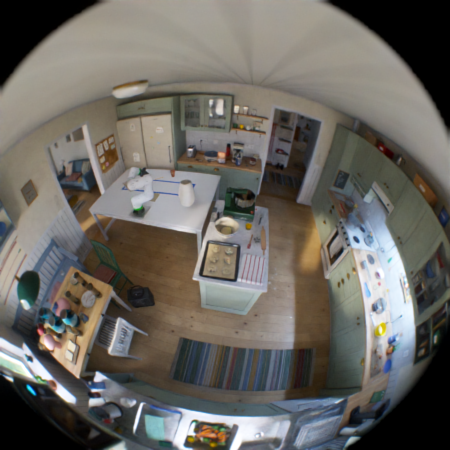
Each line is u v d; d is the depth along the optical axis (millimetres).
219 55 288
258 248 1863
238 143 2998
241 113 2728
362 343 1040
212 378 1540
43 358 835
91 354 1502
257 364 1663
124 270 2534
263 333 1970
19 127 256
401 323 791
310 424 478
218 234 1980
